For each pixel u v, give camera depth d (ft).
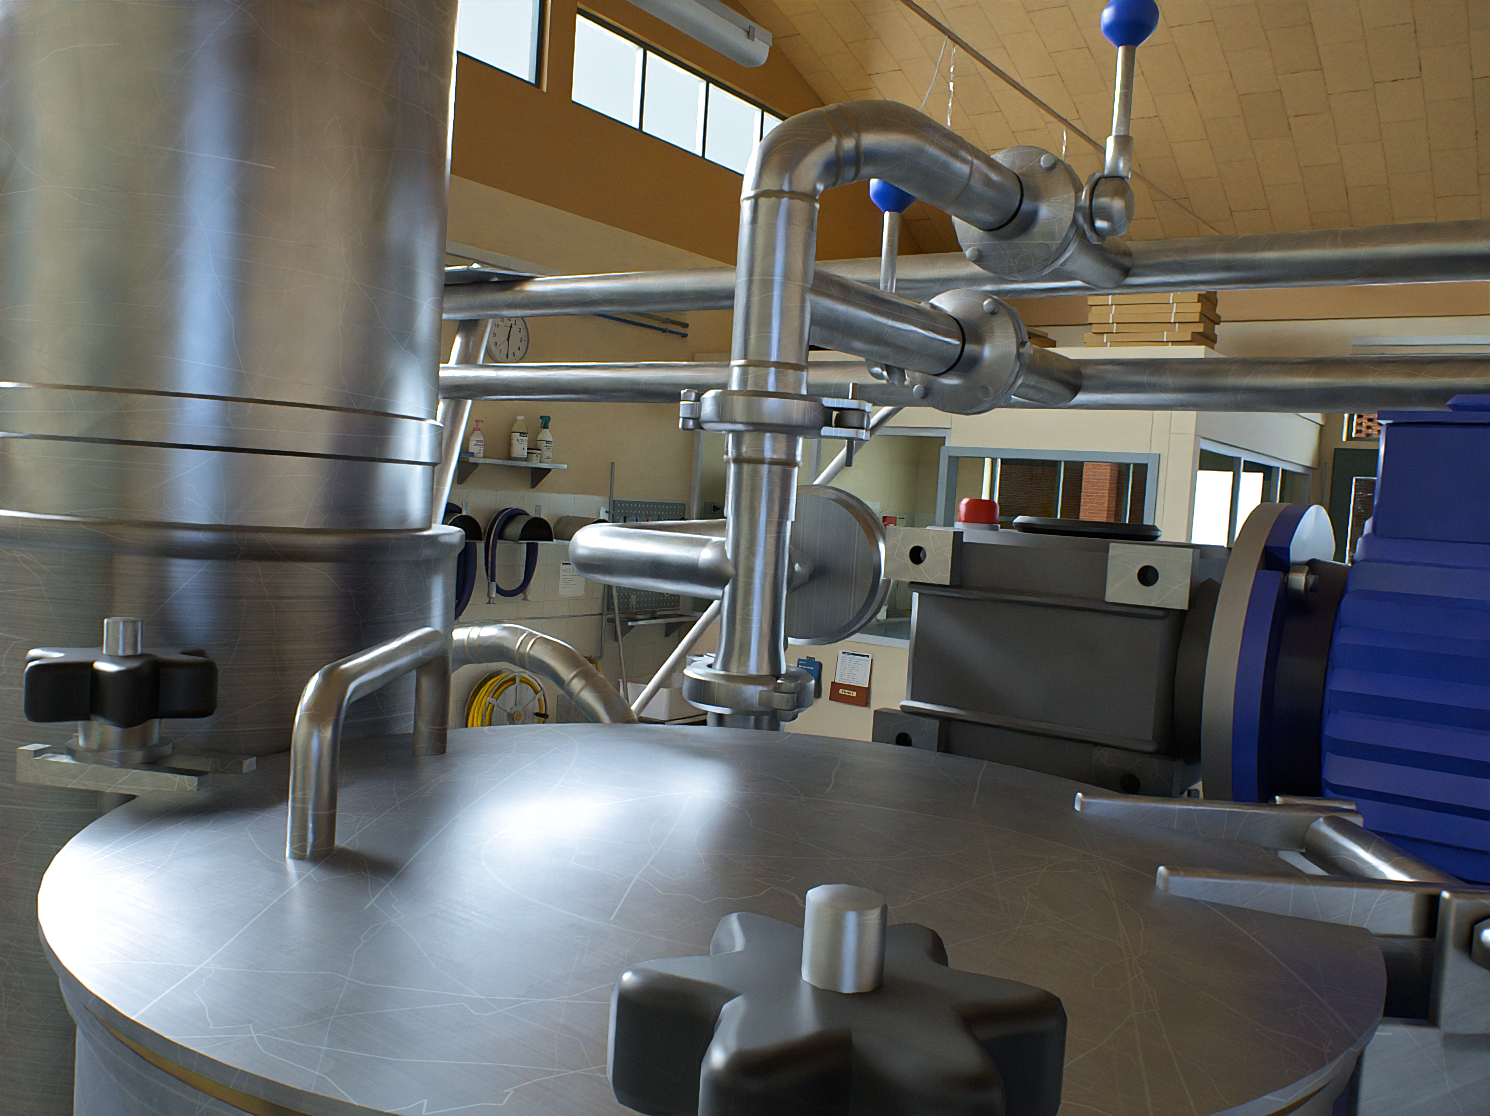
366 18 1.686
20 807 1.577
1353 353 28.015
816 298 1.982
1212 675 1.667
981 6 24.310
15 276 1.606
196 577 1.576
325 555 1.654
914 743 1.985
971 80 26.656
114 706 1.263
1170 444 20.155
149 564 1.560
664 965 0.567
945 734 1.984
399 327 1.787
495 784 1.243
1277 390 2.735
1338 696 1.577
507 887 0.959
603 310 3.897
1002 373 2.497
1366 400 2.643
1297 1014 0.884
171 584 1.568
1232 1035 0.837
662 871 0.999
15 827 1.580
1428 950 1.716
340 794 1.225
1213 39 23.660
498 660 3.387
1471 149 24.513
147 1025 0.759
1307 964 0.983
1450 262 2.549
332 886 0.967
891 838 1.133
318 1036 0.750
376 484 1.769
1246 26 23.121
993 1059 0.500
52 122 1.576
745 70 26.223
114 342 1.578
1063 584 1.883
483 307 4.167
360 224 1.706
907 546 1.990
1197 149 26.788
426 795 1.197
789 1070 0.486
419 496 1.881
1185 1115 0.729
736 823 1.137
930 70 26.677
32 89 1.586
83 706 1.287
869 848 1.096
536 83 21.555
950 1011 0.537
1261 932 1.040
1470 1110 1.079
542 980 0.821
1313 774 1.702
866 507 2.328
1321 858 1.333
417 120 1.787
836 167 1.958
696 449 25.803
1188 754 1.873
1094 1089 0.747
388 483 1.792
